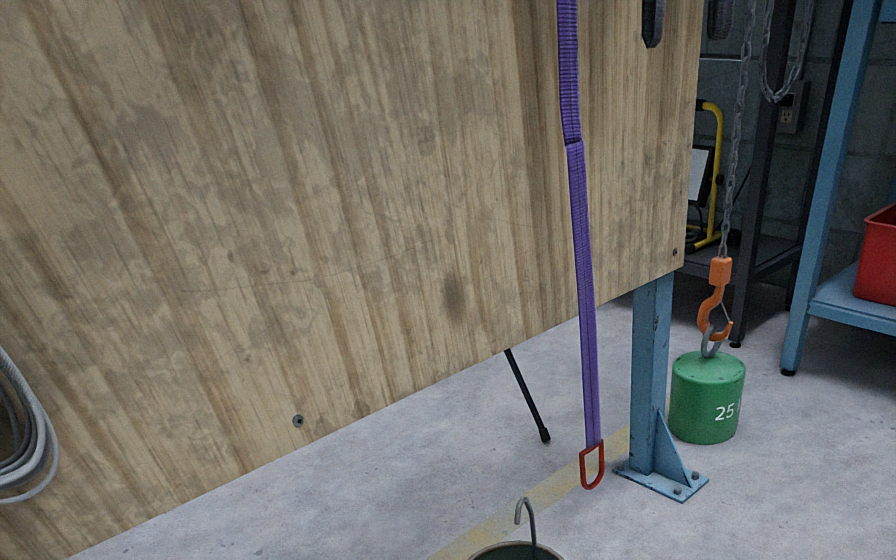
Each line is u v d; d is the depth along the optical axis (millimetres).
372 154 566
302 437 633
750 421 1464
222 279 516
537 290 798
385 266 622
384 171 581
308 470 1343
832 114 1250
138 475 531
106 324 470
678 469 1254
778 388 1581
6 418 450
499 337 783
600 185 803
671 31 784
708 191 1731
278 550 1152
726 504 1233
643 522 1196
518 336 807
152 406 516
